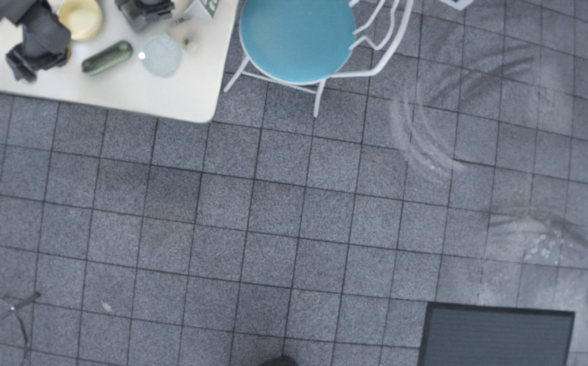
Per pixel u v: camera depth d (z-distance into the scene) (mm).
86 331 2030
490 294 2263
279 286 2142
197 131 2113
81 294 2032
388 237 2205
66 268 2027
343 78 2198
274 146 2152
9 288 1991
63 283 2024
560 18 2358
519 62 2315
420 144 2235
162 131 2094
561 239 2323
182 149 2103
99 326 2038
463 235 2251
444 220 2241
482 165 2273
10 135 2009
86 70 1288
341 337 2168
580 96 2359
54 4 1326
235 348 2109
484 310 2253
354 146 2196
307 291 2154
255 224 2134
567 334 2311
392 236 2208
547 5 2350
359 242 2188
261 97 2151
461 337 2233
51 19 946
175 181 2096
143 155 2082
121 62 1348
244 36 1695
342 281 2175
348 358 2170
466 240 2253
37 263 2013
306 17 1714
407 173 2224
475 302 2252
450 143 2254
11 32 1308
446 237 2240
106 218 2055
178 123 2104
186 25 1374
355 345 2175
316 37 1717
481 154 2273
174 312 2081
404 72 2235
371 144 2206
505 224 2281
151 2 1098
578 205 2339
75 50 1332
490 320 2255
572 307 2323
